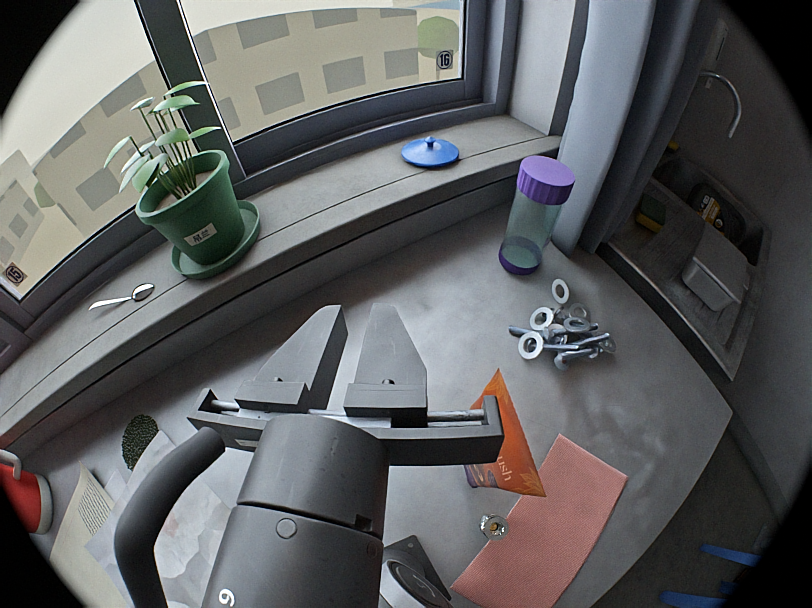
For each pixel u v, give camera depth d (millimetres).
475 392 347
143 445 302
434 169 409
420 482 292
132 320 290
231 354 391
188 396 354
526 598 202
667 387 318
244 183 386
